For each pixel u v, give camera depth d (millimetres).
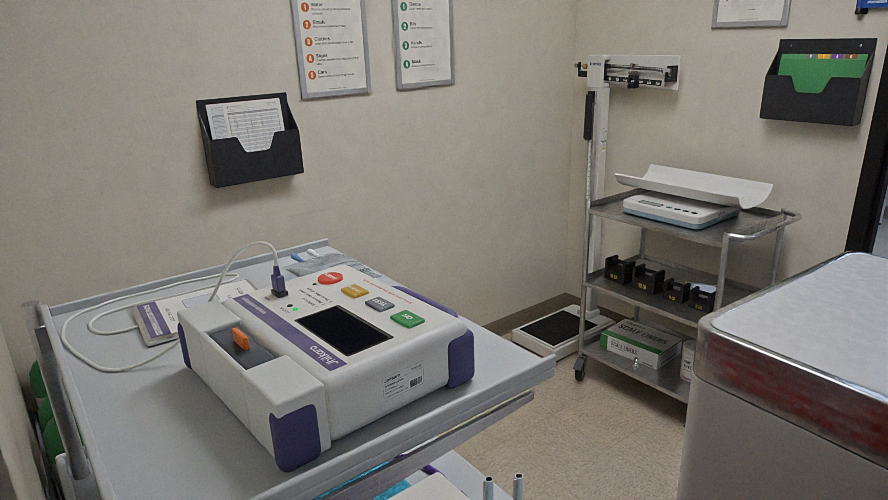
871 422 1045
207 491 547
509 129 3028
